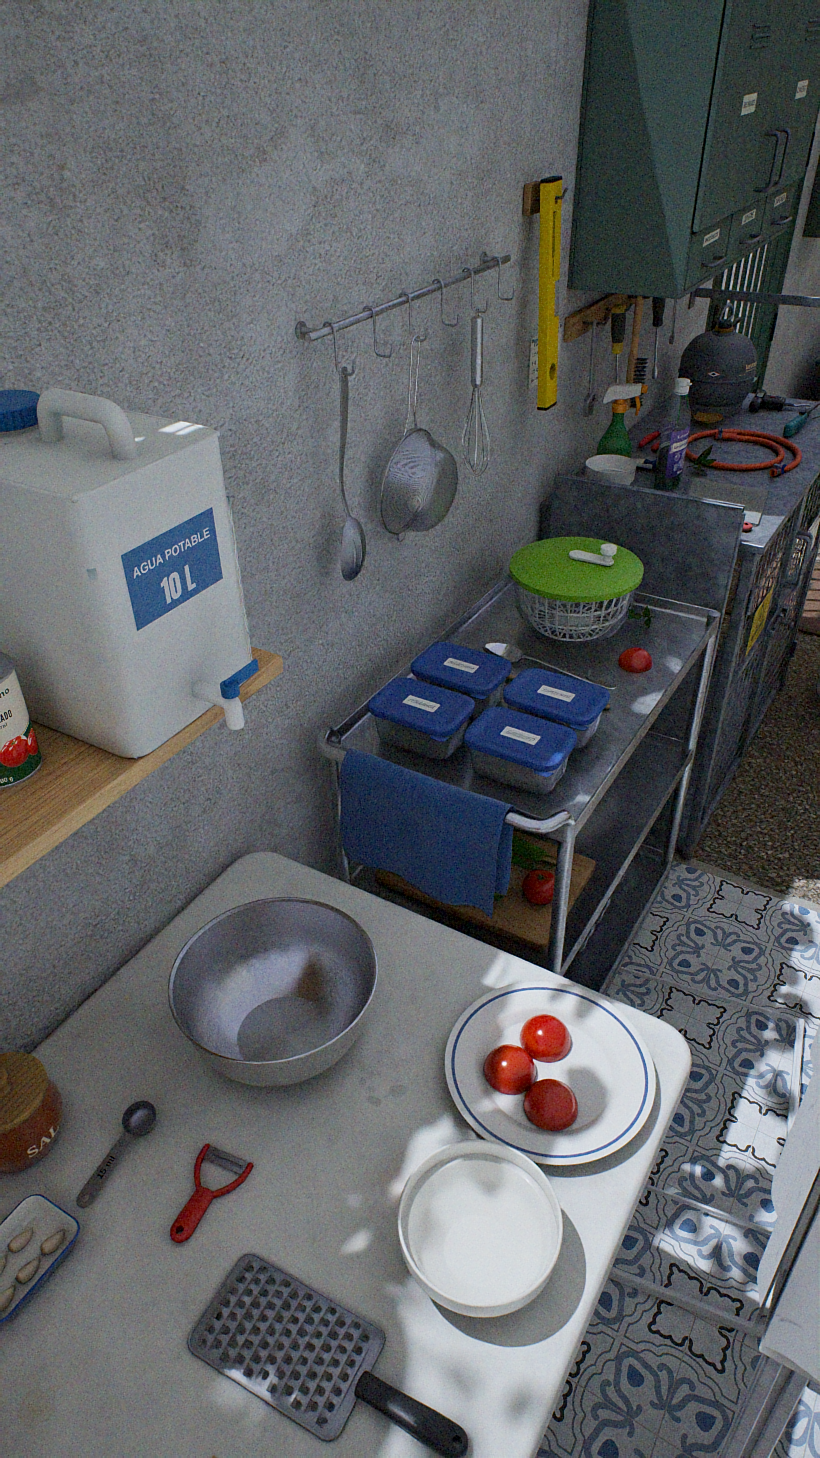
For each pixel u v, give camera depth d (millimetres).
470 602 2070
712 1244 1767
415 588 1833
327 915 1288
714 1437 1533
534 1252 1017
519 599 2060
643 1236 1781
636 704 1730
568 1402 1573
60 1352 973
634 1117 1138
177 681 942
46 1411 932
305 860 1775
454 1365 954
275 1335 969
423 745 1627
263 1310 988
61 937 1267
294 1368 946
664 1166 1887
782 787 2815
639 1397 1578
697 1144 1923
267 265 1229
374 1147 1137
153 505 845
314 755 1691
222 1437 911
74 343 1014
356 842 1598
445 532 1872
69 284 989
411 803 1475
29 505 801
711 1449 1521
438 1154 1054
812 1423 1547
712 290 2730
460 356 1721
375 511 1626
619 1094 1169
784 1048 2098
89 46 935
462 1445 887
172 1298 1009
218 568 944
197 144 1079
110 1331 986
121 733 915
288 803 1663
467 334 1719
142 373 1104
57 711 952
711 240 1965
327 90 1232
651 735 2190
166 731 950
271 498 1374
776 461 2363
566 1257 1033
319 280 1325
